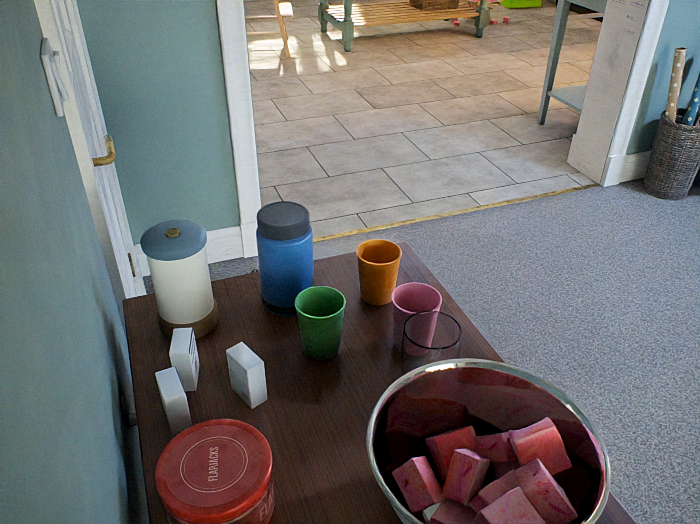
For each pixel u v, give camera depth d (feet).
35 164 1.940
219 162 7.966
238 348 2.749
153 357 3.044
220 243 8.568
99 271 3.285
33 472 1.163
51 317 1.667
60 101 2.802
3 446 1.015
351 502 2.400
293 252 3.076
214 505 2.101
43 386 1.397
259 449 2.291
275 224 3.015
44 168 2.110
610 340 7.437
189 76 7.240
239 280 3.563
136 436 3.398
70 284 2.142
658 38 9.295
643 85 9.687
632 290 8.243
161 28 6.849
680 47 9.318
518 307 7.935
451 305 3.391
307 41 17.613
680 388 6.808
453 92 14.329
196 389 2.866
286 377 2.941
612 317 7.786
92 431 1.946
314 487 2.454
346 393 2.861
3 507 0.951
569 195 10.355
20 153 1.723
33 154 1.942
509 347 7.324
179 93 7.307
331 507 2.382
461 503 2.227
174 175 7.846
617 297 8.118
